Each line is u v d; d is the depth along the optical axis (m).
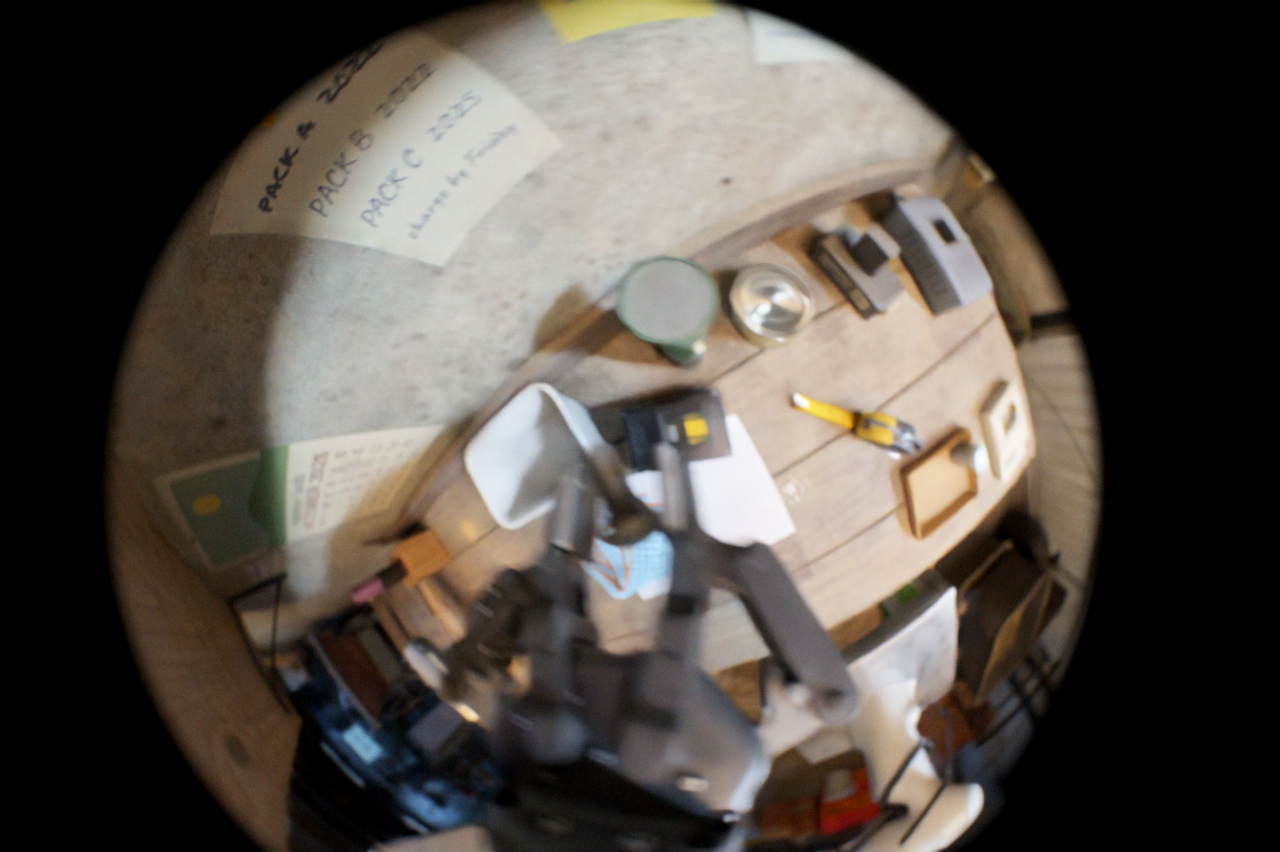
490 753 3.068
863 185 0.109
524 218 0.126
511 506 0.383
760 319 0.236
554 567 0.091
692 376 0.316
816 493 0.290
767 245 0.235
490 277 0.163
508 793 0.050
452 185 0.076
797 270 0.231
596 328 0.288
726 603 0.364
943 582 0.229
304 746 1.524
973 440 0.165
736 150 0.101
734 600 0.359
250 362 0.067
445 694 0.074
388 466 0.307
